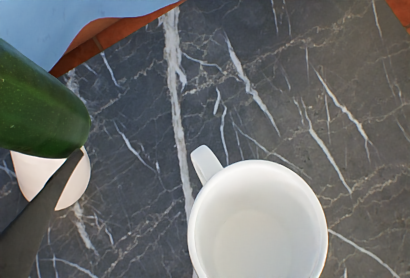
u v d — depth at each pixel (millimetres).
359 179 685
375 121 702
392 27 731
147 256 660
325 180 684
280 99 706
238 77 712
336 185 683
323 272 660
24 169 608
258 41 723
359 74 716
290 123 700
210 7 733
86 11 708
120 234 665
